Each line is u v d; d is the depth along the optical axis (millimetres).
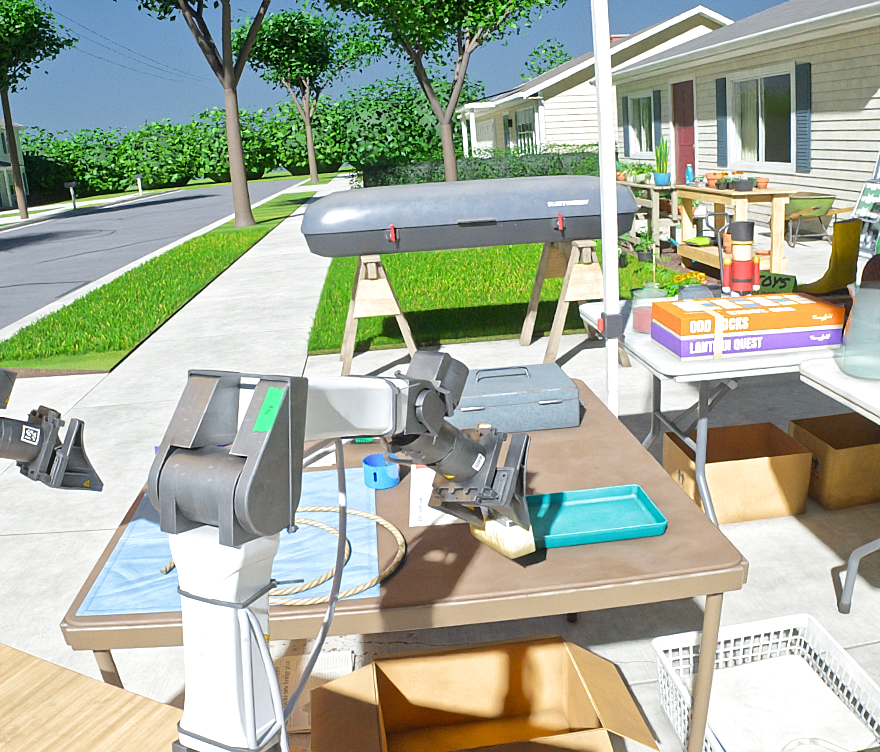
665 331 1808
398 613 921
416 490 1226
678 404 3446
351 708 1397
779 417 3195
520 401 1424
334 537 1092
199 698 544
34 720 779
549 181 3825
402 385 719
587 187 3804
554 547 1021
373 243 3781
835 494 2349
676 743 1473
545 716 1584
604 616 1941
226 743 537
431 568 995
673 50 12872
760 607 1907
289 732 1581
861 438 2628
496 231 3804
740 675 1492
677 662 1730
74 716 787
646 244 6926
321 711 1429
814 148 8119
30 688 834
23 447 918
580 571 961
